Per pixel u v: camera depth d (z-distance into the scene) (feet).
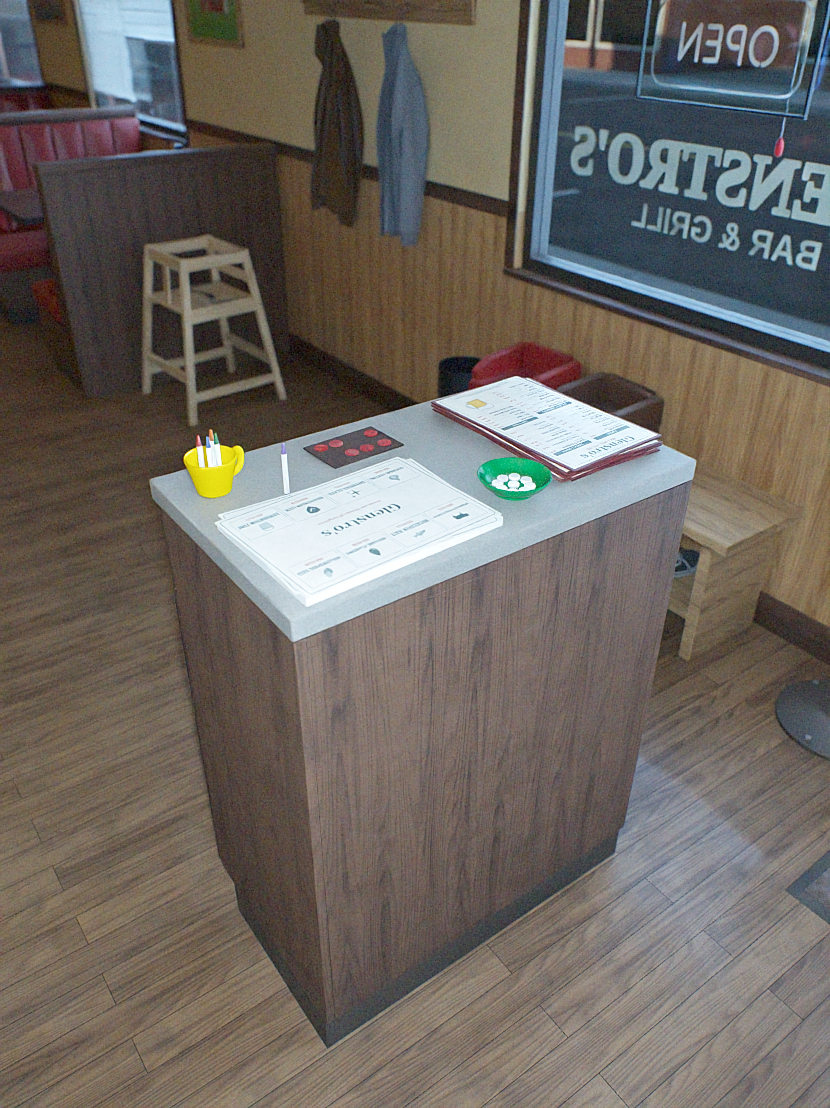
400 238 11.772
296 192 14.382
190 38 15.488
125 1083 5.468
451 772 5.016
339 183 12.523
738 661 8.937
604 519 4.796
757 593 9.165
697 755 7.839
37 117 17.397
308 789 4.338
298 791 4.444
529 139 10.086
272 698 4.315
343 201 12.664
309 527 4.301
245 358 15.737
